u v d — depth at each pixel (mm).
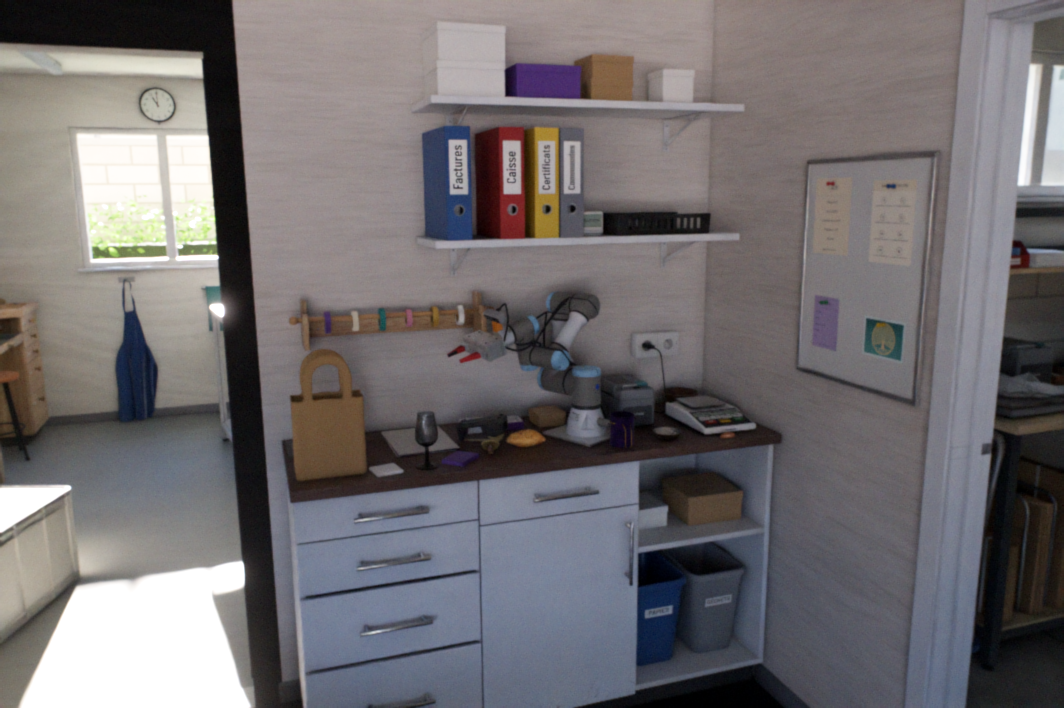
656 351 2918
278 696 2731
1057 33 3307
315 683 2251
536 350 2504
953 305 1919
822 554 2457
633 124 2783
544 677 2486
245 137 2398
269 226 2462
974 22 1811
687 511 2696
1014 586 2883
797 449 2537
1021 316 3514
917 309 2027
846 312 2270
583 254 2807
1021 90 1842
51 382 6046
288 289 2512
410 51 2506
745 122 2676
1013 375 3100
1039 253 3111
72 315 6014
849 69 2207
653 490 3025
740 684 2810
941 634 2064
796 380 2517
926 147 1978
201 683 2843
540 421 2688
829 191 2301
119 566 3754
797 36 2400
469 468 2293
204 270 6252
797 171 2443
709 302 2964
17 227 5803
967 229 1872
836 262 2294
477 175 2608
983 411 1962
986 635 2867
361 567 2191
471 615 2369
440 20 2518
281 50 2388
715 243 2899
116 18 2240
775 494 2663
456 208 2390
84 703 2736
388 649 2304
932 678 2081
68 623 3253
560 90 2428
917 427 2067
